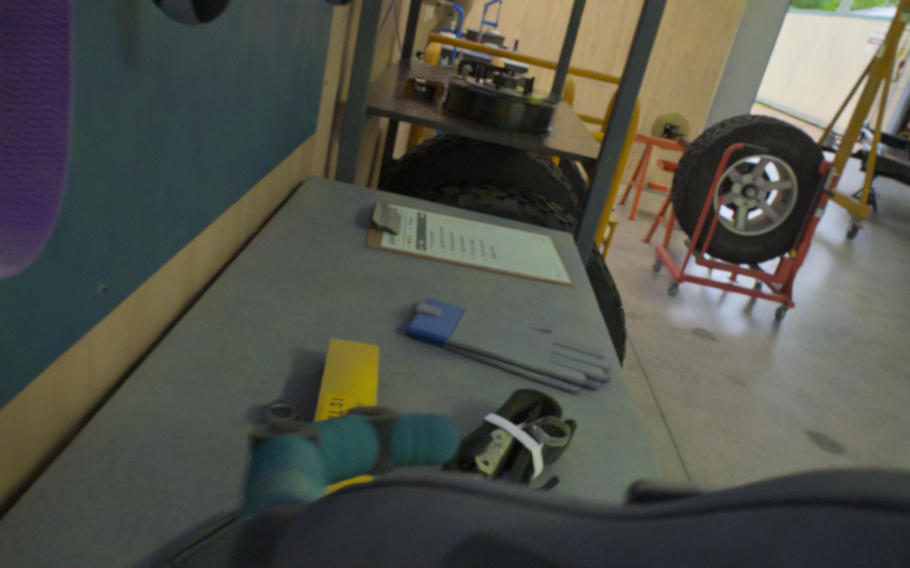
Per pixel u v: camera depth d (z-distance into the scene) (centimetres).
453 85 169.5
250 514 10.5
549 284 108.1
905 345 399.1
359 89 149.0
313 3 105.7
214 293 82.0
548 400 68.1
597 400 78.7
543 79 597.4
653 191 523.3
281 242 100.2
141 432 57.7
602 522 7.5
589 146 168.5
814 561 6.1
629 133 274.8
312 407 65.9
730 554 6.4
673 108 602.1
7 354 43.8
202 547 47.1
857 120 650.3
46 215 29.7
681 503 7.5
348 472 14.8
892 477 6.6
